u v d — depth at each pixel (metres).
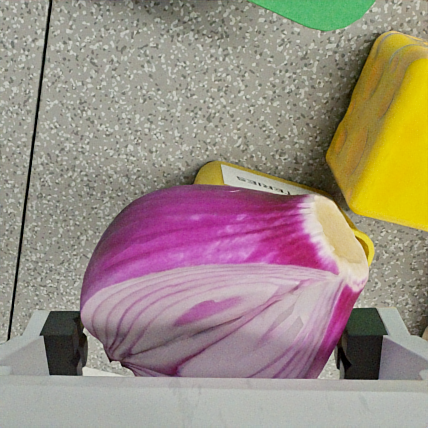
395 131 0.387
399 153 0.392
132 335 0.189
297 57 0.467
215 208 0.158
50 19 0.484
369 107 0.425
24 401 0.138
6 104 0.521
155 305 0.170
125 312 0.176
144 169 0.528
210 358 0.178
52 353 0.183
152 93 0.497
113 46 0.485
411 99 0.377
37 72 0.504
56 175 0.544
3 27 0.491
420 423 0.118
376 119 0.407
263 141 0.501
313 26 0.321
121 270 0.159
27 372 0.178
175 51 0.479
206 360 0.179
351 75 0.467
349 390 0.129
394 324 0.164
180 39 0.474
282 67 0.472
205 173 0.488
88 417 0.131
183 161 0.520
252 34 0.465
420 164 0.394
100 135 0.520
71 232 0.568
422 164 0.393
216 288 0.159
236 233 0.152
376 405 0.124
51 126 0.523
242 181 0.471
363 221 0.519
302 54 0.466
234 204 0.158
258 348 0.167
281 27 0.459
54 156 0.536
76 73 0.499
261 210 0.154
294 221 0.149
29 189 0.555
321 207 0.155
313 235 0.147
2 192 0.560
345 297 0.151
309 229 0.148
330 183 0.509
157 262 0.154
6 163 0.546
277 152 0.503
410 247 0.524
